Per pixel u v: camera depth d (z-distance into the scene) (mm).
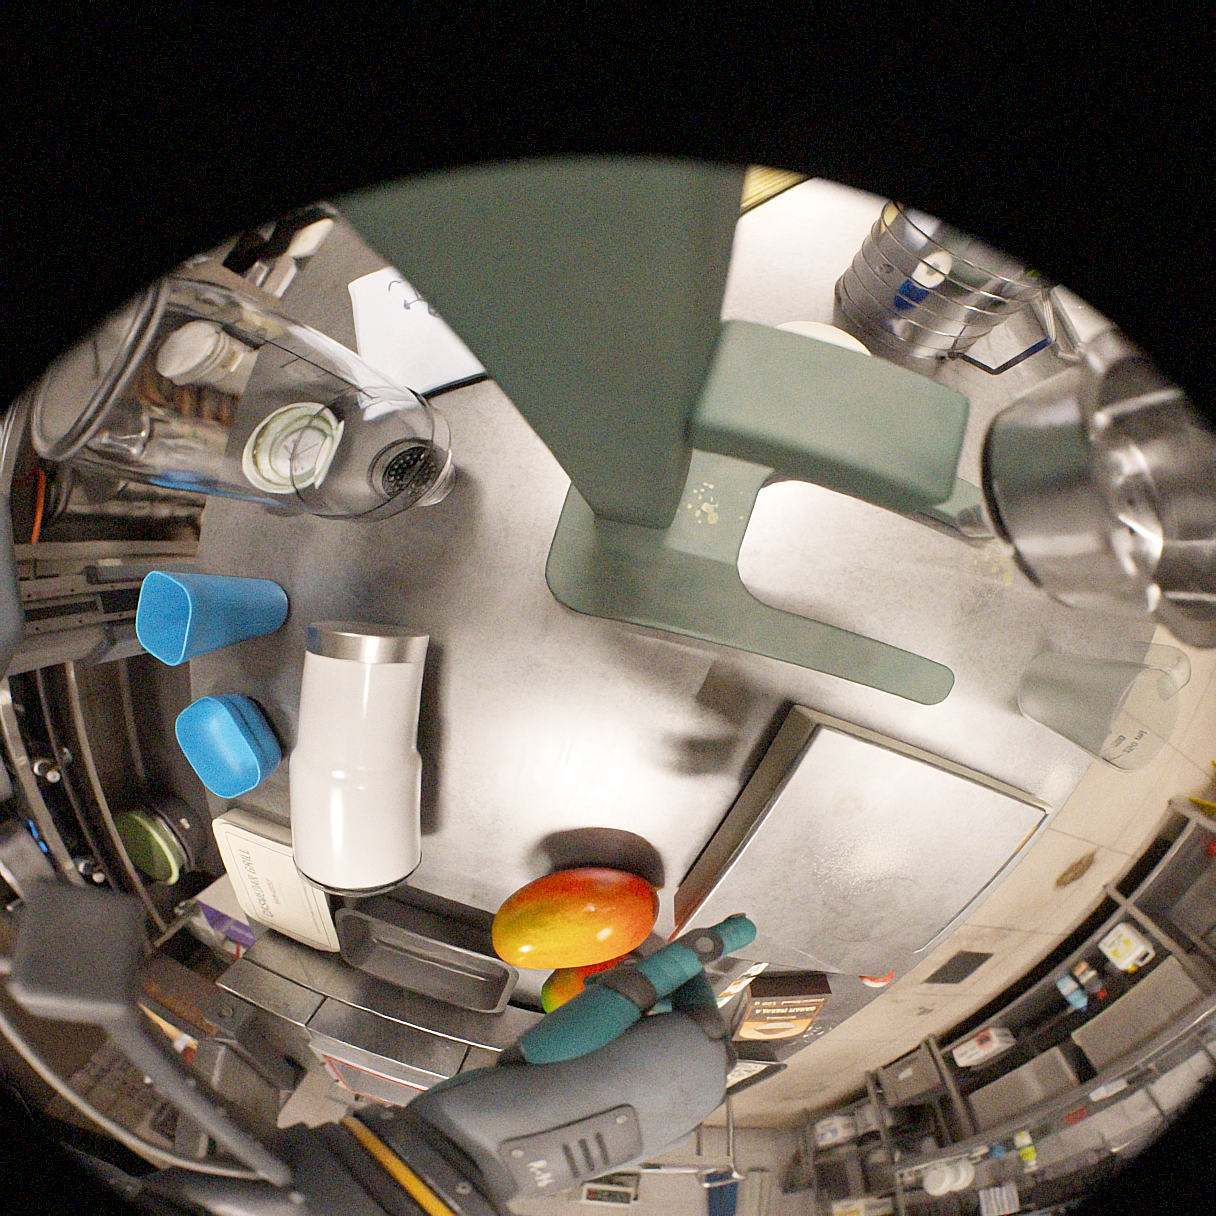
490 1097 86
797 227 100
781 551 228
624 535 216
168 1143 1206
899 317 117
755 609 226
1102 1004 1203
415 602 266
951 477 66
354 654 210
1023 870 1273
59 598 265
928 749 268
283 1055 422
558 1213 1799
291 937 421
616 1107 89
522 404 70
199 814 1496
